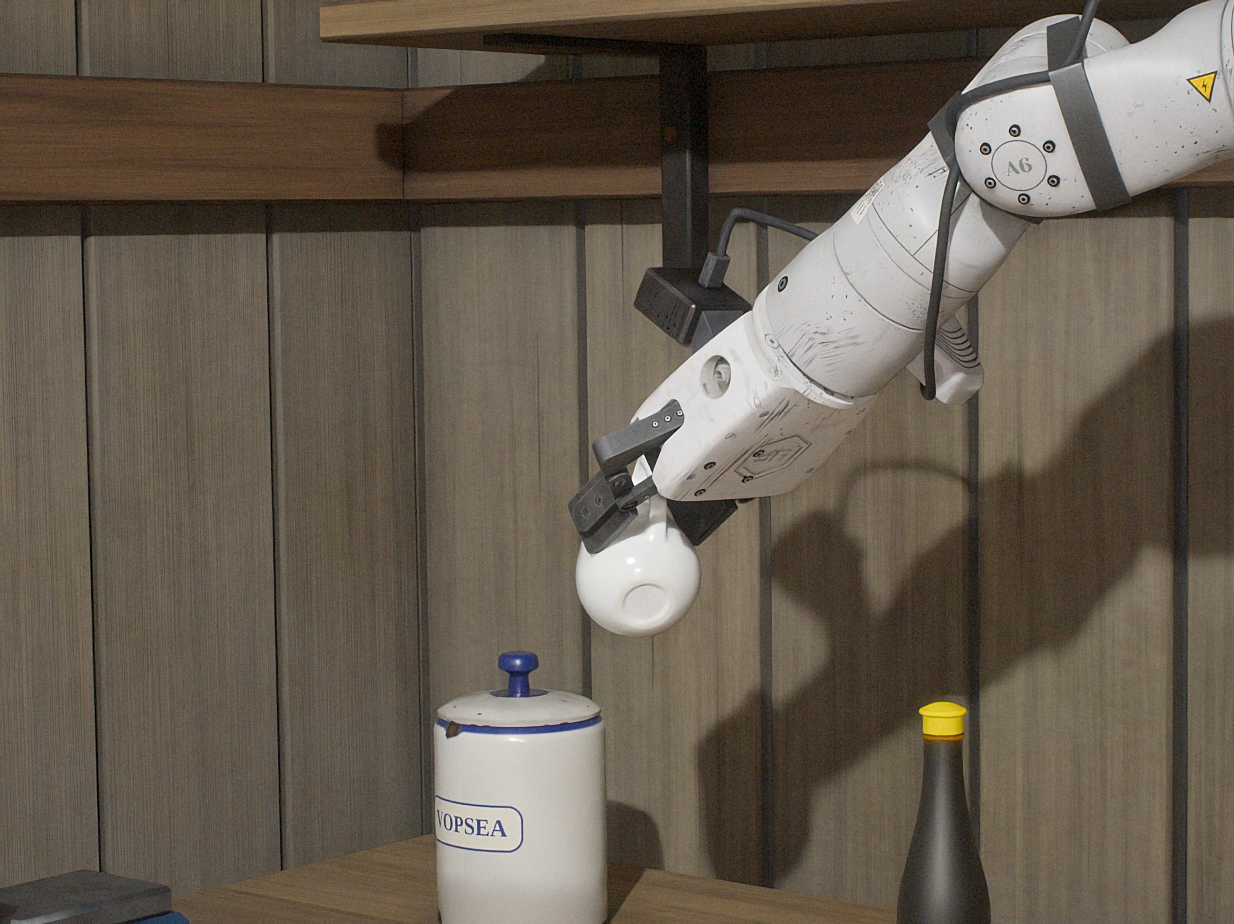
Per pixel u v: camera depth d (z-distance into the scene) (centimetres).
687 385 140.9
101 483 187.1
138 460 189.5
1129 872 175.1
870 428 185.0
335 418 203.5
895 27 169.5
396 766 209.8
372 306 205.9
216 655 195.6
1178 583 172.7
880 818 186.7
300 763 202.2
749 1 155.2
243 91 189.7
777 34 174.4
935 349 141.0
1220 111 122.3
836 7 153.1
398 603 209.2
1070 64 123.3
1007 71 126.1
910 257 132.2
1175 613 172.6
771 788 193.7
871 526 185.5
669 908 179.5
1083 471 175.2
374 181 199.6
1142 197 171.3
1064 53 124.7
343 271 203.5
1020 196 126.3
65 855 185.9
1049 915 178.9
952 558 181.8
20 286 181.2
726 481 144.0
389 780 209.2
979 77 133.1
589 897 172.4
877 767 186.5
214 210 193.8
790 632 190.2
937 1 149.9
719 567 193.4
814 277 136.0
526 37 170.9
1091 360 174.3
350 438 204.7
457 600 208.6
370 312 205.7
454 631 209.0
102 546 187.4
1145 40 123.7
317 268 201.5
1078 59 123.4
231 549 196.3
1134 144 124.2
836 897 189.4
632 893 183.7
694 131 183.7
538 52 189.2
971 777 182.7
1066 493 176.0
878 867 187.1
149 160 183.7
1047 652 177.7
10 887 147.4
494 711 170.8
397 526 208.8
